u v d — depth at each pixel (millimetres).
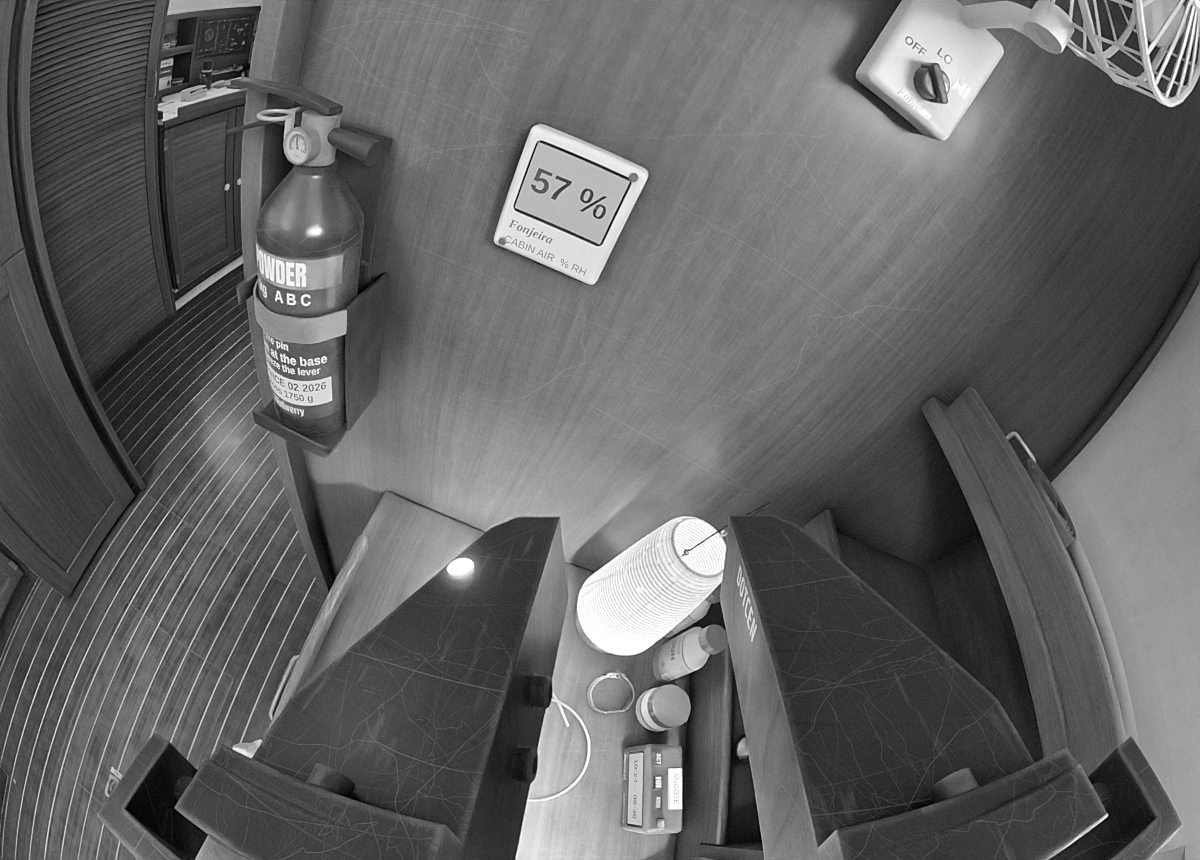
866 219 269
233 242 1562
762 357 361
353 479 574
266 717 766
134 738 493
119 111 566
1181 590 151
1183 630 133
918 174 237
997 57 146
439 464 517
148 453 979
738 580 85
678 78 228
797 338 344
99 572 678
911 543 509
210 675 745
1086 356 286
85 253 702
